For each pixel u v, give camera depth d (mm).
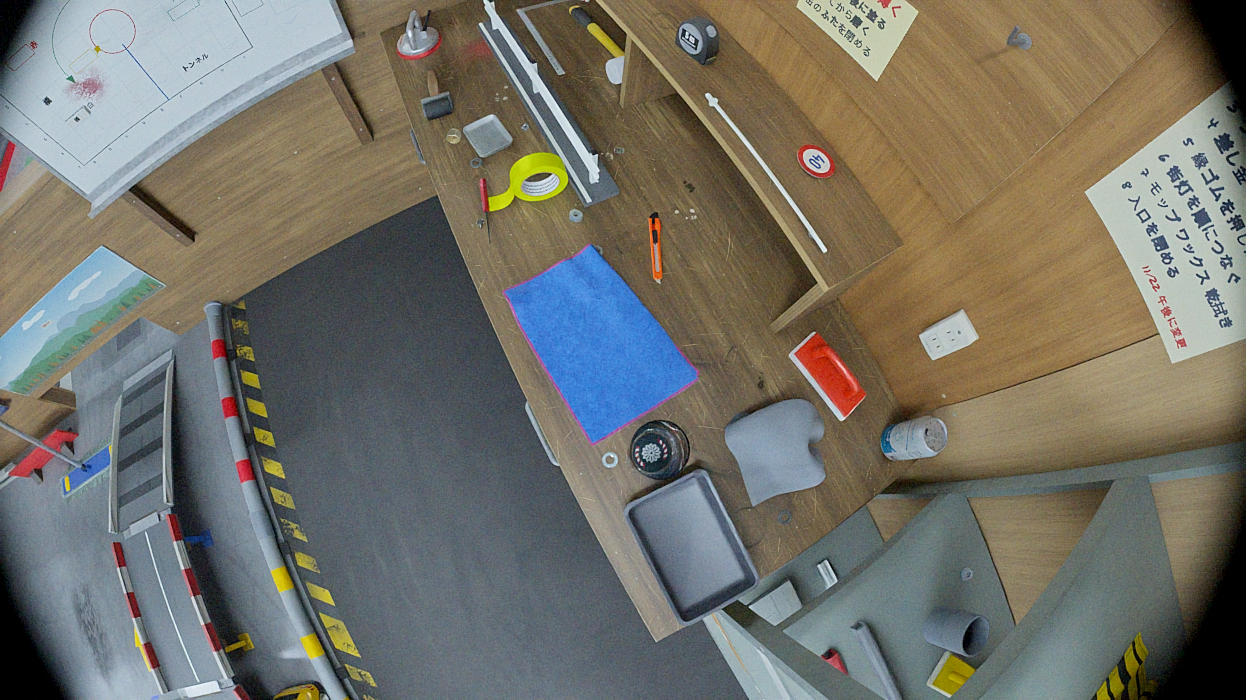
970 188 443
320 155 1241
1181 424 251
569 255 795
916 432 618
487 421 1471
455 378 1509
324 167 1292
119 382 1363
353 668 1150
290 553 1259
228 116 831
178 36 612
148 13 520
